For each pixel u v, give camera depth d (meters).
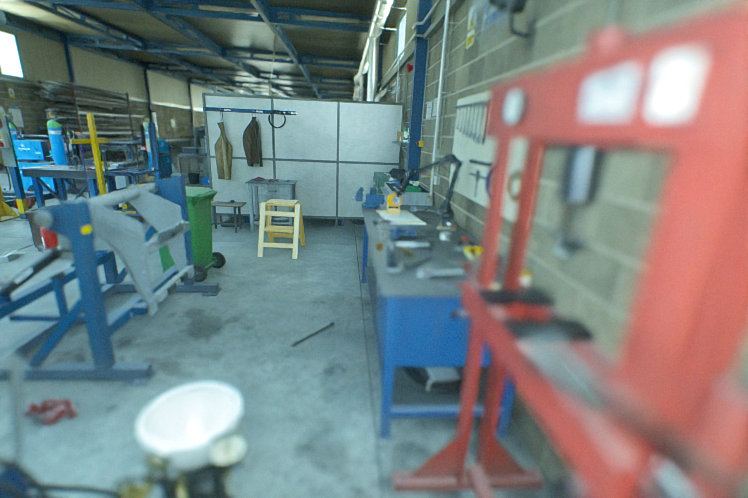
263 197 5.937
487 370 2.422
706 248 0.595
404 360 2.002
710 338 0.691
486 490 1.611
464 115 3.170
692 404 0.723
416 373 2.284
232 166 6.306
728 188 0.567
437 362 2.019
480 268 1.529
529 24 2.120
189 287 3.751
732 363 0.666
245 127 6.138
